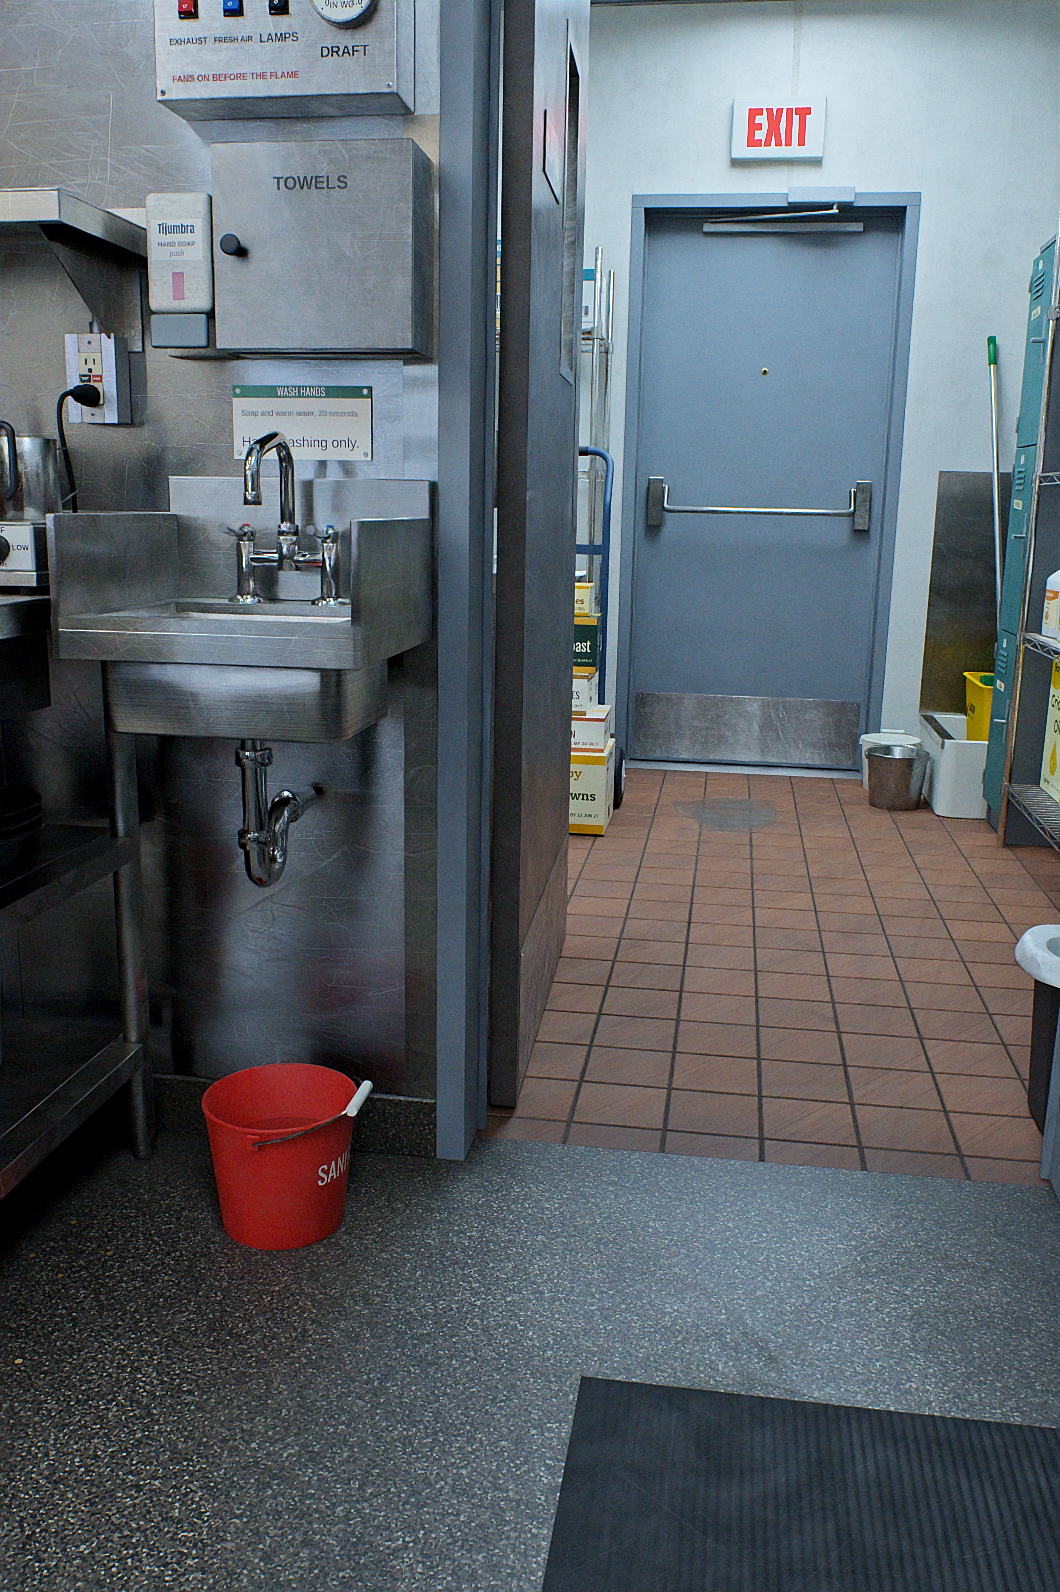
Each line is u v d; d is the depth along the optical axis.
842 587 4.897
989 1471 1.361
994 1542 1.265
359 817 1.909
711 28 4.433
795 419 4.789
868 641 4.921
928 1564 1.239
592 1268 1.727
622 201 4.602
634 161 4.566
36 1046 1.907
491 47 1.743
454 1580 1.215
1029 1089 2.202
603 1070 2.337
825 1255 1.767
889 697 4.844
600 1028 2.525
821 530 4.863
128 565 1.682
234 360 1.788
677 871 3.623
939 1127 2.143
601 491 4.798
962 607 4.729
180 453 1.829
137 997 1.921
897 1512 1.305
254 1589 1.199
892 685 4.833
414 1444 1.394
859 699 4.979
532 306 1.907
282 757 1.906
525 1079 2.294
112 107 1.737
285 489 1.738
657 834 4.026
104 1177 1.930
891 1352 1.563
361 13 1.559
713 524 4.918
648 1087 2.277
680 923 3.171
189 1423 1.417
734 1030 2.528
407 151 1.578
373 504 1.772
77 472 1.858
